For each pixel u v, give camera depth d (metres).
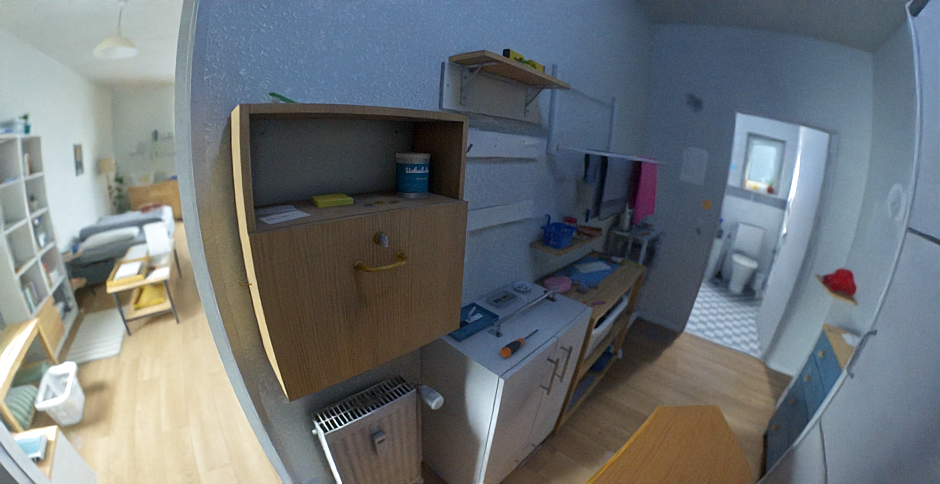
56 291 1.364
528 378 0.929
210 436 1.159
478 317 1.098
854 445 0.278
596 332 1.338
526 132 1.187
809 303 1.520
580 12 1.256
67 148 1.886
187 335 1.880
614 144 1.901
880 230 0.833
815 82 1.218
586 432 1.491
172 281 2.310
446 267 0.751
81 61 1.619
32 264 1.009
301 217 0.525
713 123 1.947
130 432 0.942
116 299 1.545
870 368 0.350
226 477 0.973
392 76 0.735
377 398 0.866
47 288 1.141
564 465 1.290
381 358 0.679
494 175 1.120
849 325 1.008
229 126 0.508
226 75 0.469
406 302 0.690
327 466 0.908
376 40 0.671
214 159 0.505
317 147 0.653
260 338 0.665
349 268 0.565
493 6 0.886
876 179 0.906
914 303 0.229
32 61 0.822
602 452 1.346
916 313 0.213
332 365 0.587
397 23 0.691
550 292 1.204
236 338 0.615
